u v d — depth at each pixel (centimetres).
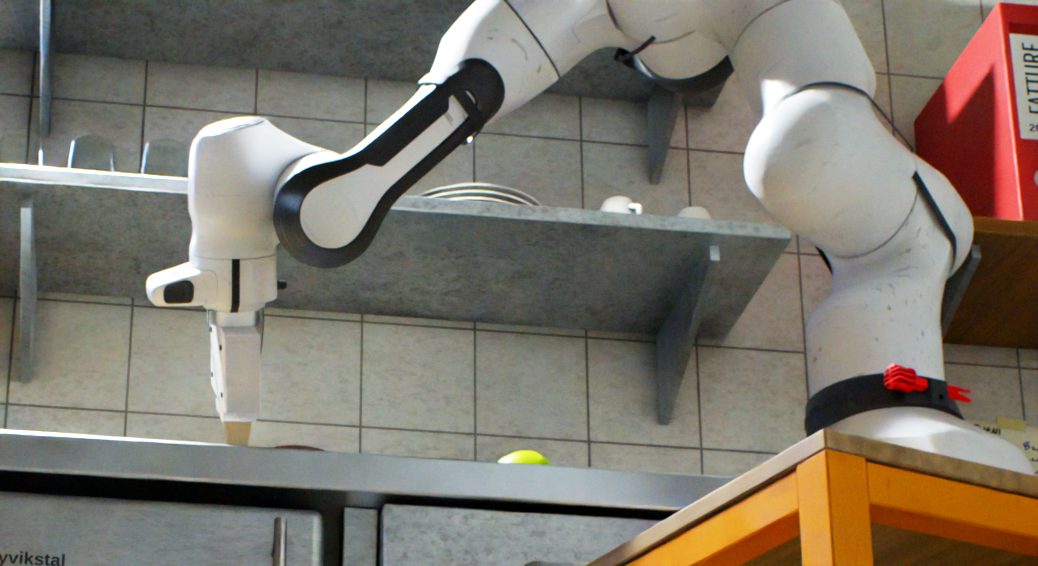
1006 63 256.3
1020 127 253.2
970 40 293.0
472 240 247.2
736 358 271.0
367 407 262.1
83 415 257.0
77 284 259.8
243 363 201.8
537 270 254.1
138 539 187.6
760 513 145.1
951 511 142.4
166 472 189.1
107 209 241.6
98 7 264.2
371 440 260.6
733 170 280.8
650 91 280.3
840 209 167.8
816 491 139.2
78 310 261.8
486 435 262.8
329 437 260.0
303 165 196.2
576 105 281.3
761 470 145.5
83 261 253.9
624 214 243.8
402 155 192.9
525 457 205.9
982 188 261.0
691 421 267.0
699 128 282.4
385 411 262.2
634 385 267.8
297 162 199.9
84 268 255.7
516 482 193.0
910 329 165.5
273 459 190.8
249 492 191.6
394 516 191.2
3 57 272.9
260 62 275.3
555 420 264.7
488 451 262.0
